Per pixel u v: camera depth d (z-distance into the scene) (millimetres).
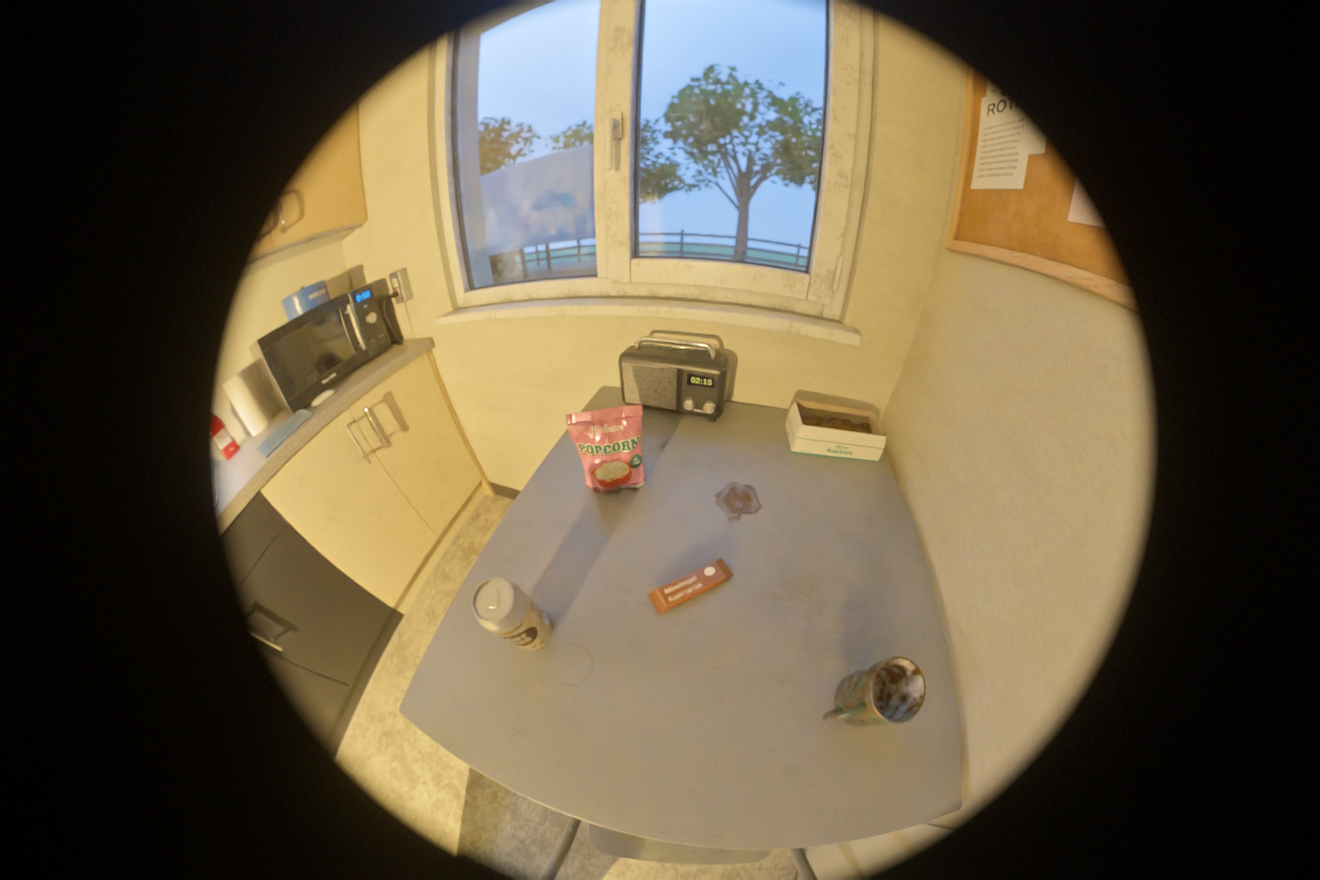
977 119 165
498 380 917
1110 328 95
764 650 328
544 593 377
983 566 291
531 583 387
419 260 643
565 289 708
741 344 704
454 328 804
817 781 180
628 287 684
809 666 305
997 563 264
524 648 290
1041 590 171
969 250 316
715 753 223
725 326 683
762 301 650
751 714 261
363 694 470
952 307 418
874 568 415
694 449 643
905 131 288
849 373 686
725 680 298
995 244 253
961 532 363
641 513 507
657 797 177
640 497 535
